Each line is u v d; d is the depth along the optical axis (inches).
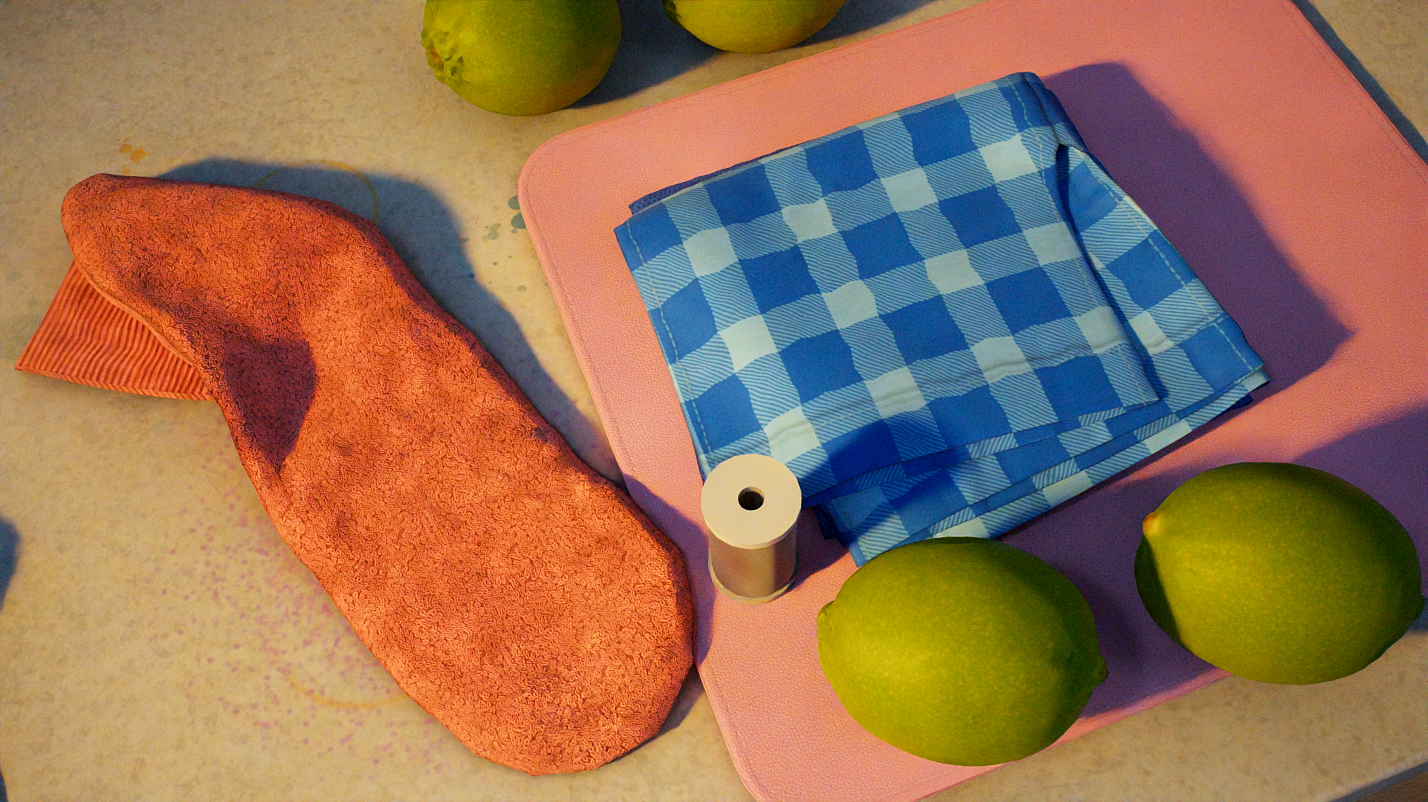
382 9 20.63
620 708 14.84
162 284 16.93
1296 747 14.75
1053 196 17.36
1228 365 16.06
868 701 13.33
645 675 14.97
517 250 18.34
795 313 16.69
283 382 16.89
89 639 15.83
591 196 18.52
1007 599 12.91
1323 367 16.84
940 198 17.48
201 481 16.79
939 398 16.04
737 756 14.73
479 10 17.52
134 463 16.94
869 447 15.78
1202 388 16.08
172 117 19.71
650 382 17.06
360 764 15.01
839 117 19.06
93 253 17.05
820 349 16.43
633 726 14.78
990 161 17.66
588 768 14.77
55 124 19.72
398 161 19.17
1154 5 19.90
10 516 16.64
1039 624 12.87
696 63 19.88
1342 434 16.38
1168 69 19.29
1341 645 13.27
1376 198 18.07
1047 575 13.27
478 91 18.16
